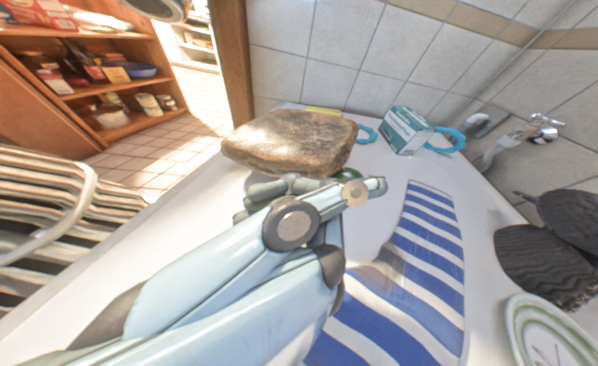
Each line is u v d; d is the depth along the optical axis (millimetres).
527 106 380
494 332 142
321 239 74
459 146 375
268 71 469
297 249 66
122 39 989
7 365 86
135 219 154
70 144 785
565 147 299
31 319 98
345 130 227
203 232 156
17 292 270
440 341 126
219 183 203
